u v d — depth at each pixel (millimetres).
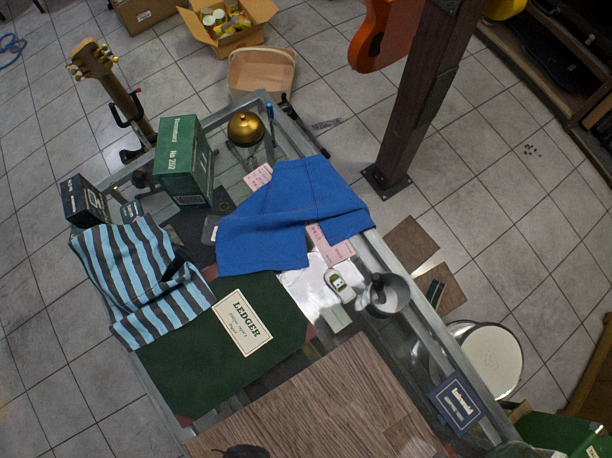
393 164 1524
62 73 2065
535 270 1613
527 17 2043
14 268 1658
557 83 1815
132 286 662
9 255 1681
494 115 1888
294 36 2075
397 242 1369
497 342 1141
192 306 674
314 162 789
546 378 1452
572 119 1761
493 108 1903
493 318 1551
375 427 626
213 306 677
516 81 1972
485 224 1690
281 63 1985
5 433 1395
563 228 1676
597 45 1430
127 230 714
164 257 664
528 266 1621
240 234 714
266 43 2061
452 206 1721
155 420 1441
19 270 1655
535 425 1004
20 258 1675
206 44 2074
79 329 1563
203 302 676
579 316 1534
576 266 1612
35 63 2120
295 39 2067
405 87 1144
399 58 1233
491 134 1848
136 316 649
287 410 639
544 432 929
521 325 1536
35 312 1587
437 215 1708
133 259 679
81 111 1951
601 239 1653
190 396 626
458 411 615
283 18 2131
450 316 1561
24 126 1943
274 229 735
